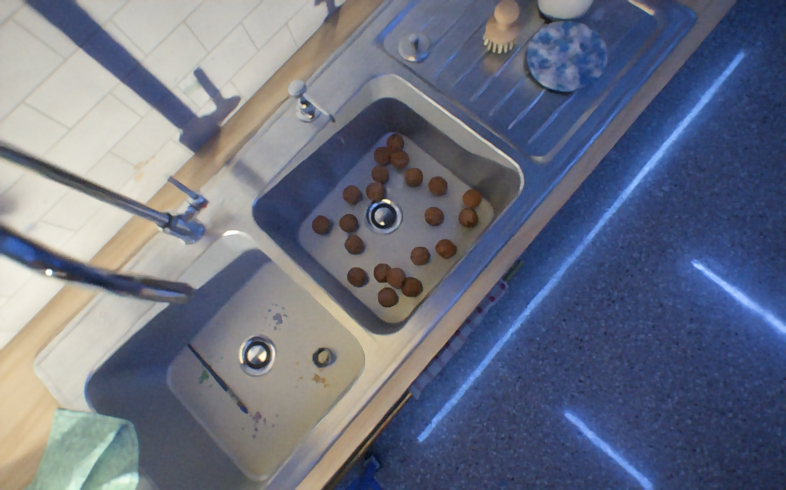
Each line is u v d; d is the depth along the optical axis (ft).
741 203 5.195
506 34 2.550
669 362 4.879
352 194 3.144
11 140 1.810
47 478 2.302
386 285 3.101
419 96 2.687
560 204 2.414
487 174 2.849
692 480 4.597
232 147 2.707
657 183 5.352
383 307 3.068
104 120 2.081
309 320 3.100
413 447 4.948
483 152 2.653
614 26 2.644
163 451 2.539
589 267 5.205
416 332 2.327
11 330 2.518
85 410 2.414
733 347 4.848
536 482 4.741
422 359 2.300
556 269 5.239
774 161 5.268
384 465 4.936
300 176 2.833
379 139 3.362
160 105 2.275
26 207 2.068
